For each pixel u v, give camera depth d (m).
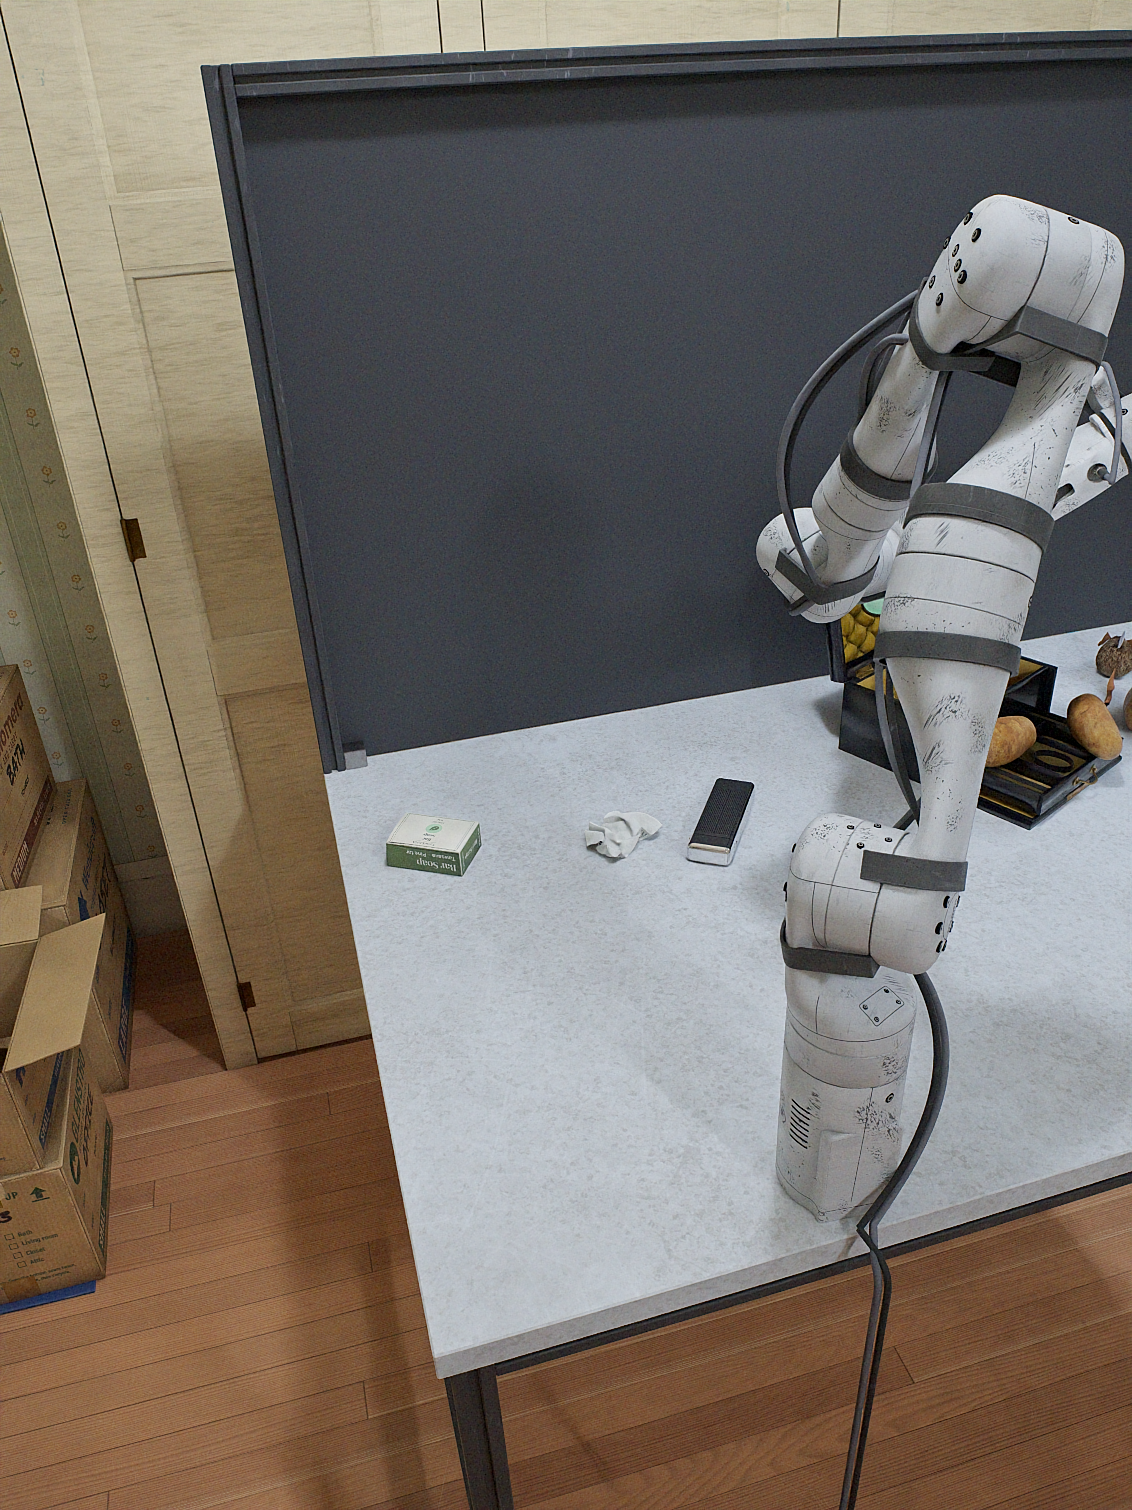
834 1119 0.812
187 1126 2.004
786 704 1.606
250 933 1.988
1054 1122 0.932
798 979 0.770
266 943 2.007
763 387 1.439
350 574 1.408
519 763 1.498
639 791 1.421
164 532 1.624
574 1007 1.084
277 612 1.734
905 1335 1.595
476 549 1.438
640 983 1.109
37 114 1.348
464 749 1.539
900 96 1.313
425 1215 0.885
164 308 1.494
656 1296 0.818
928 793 0.714
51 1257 1.682
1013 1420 1.481
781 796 1.394
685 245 1.329
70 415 1.516
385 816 1.400
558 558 1.474
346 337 1.275
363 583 1.418
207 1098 2.061
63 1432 1.529
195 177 1.432
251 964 2.020
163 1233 1.808
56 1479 1.474
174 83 1.378
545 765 1.490
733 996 1.086
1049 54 1.306
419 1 1.397
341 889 2.006
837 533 0.917
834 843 0.737
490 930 1.193
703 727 1.559
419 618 1.461
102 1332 1.659
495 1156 0.932
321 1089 2.067
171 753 1.787
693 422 1.436
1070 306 0.701
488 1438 0.868
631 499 1.463
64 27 1.314
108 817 2.353
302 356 1.272
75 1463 1.492
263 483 1.637
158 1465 1.485
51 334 1.464
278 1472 1.471
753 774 1.443
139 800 2.354
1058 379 0.716
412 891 1.261
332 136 1.177
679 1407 1.522
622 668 1.579
